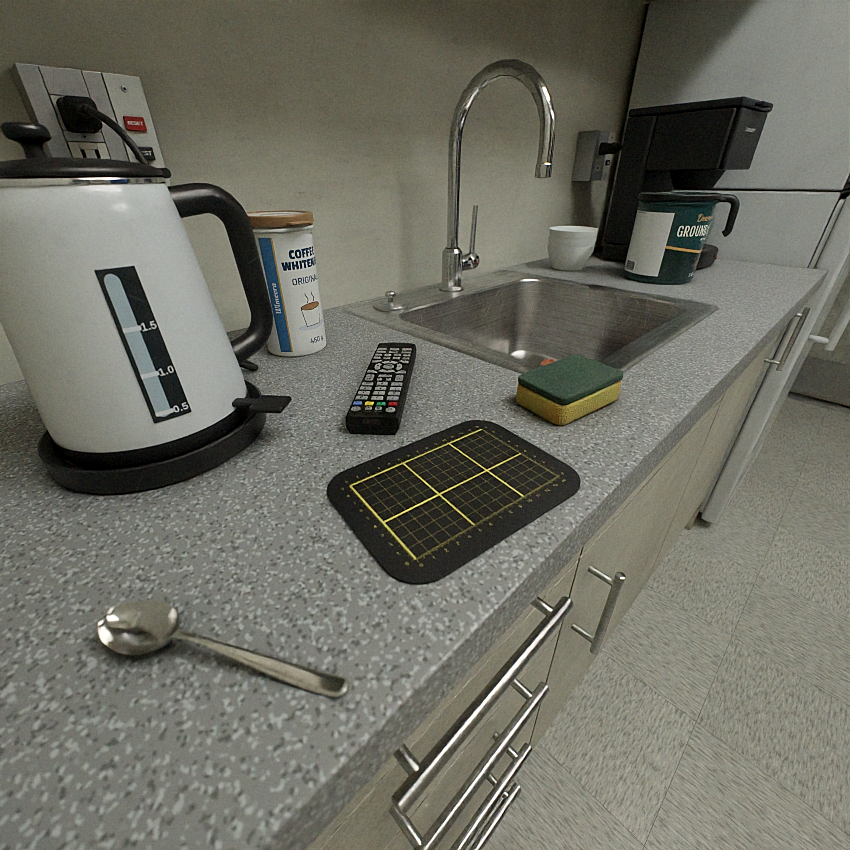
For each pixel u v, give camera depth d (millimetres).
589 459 357
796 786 879
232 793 166
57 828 157
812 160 987
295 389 479
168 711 191
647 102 1172
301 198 679
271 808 162
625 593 909
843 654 1117
